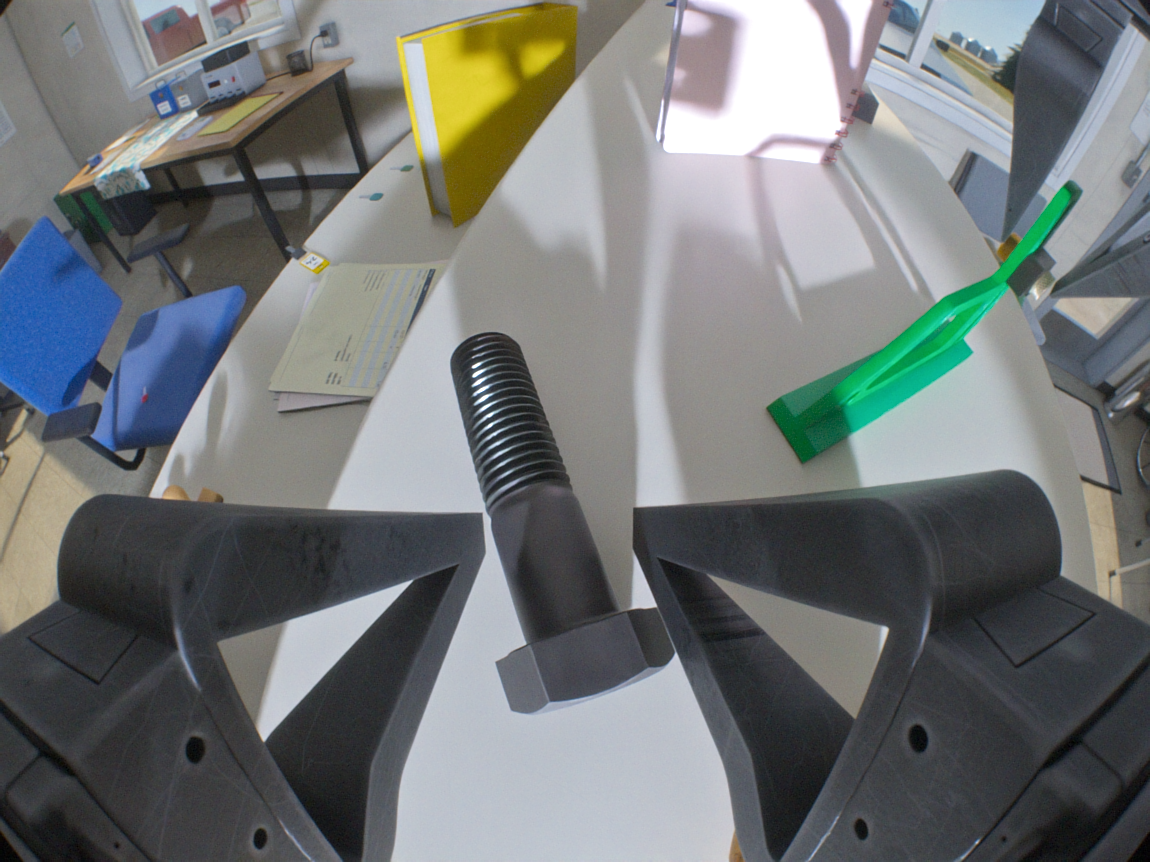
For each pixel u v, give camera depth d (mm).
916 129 1088
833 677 88
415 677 56
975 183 1057
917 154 251
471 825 71
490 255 152
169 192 2019
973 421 127
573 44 516
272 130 1635
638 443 118
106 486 1123
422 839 68
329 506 106
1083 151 728
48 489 1071
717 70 156
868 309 150
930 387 133
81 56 895
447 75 423
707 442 119
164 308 900
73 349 642
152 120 1311
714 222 168
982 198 1084
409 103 463
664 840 70
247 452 435
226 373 487
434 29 404
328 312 521
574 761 80
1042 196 948
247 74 1109
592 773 79
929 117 1023
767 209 177
